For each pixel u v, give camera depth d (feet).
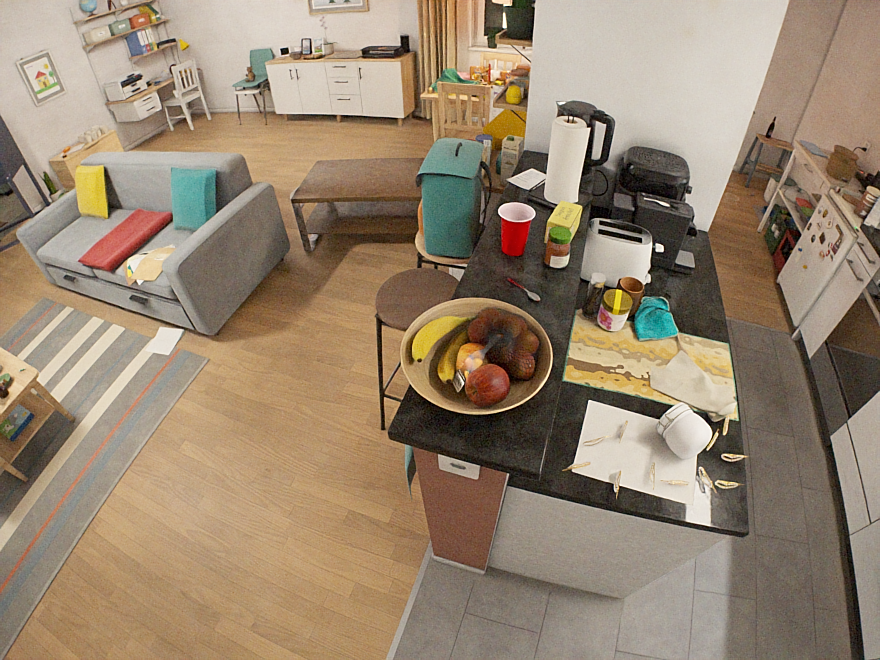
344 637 4.616
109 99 13.932
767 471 5.973
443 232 5.250
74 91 12.627
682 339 3.973
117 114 14.534
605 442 3.247
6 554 4.762
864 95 7.918
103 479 5.841
